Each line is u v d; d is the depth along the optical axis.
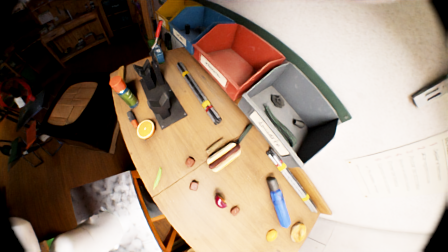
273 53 0.272
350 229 0.229
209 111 0.483
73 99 0.633
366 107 0.152
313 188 0.377
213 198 0.352
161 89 0.493
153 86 0.475
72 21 0.725
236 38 0.337
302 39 0.208
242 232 0.308
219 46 0.342
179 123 0.449
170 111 0.456
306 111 0.279
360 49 0.119
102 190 0.278
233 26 0.295
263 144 0.497
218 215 0.326
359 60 0.130
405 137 0.082
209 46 0.316
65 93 0.617
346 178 0.246
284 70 0.274
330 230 0.305
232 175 0.406
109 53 1.585
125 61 1.583
